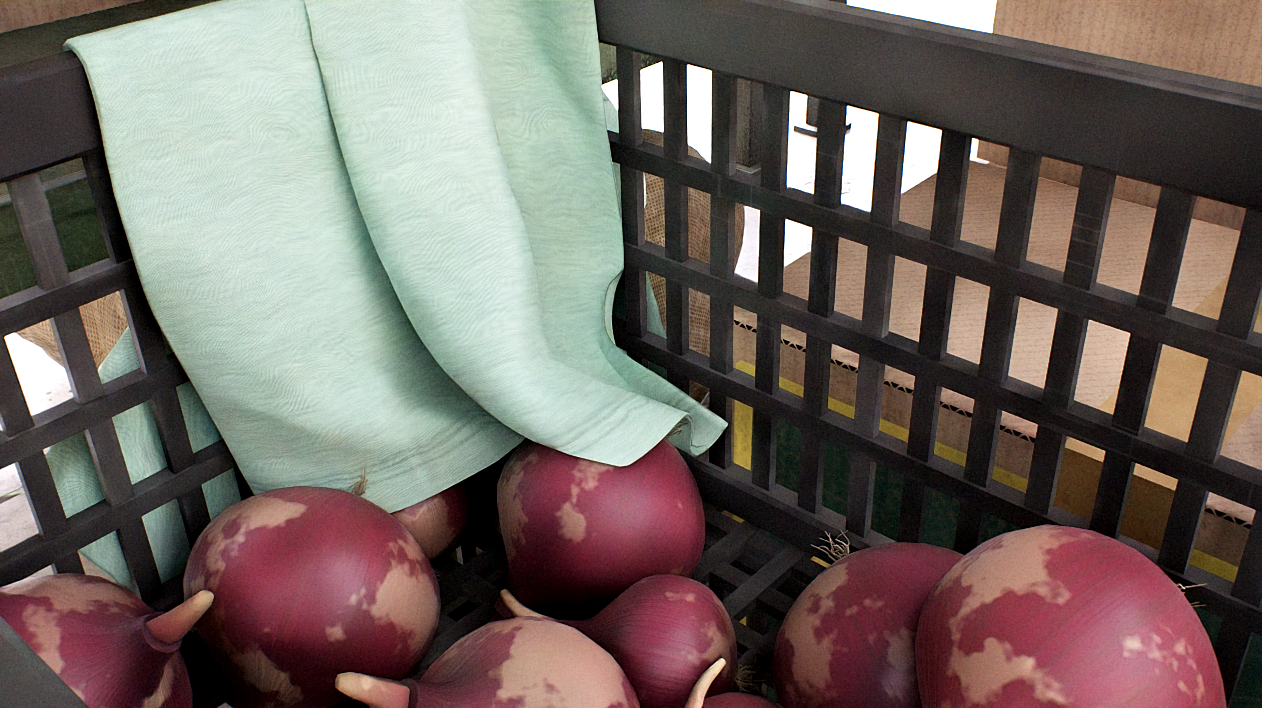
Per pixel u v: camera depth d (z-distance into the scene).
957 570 0.315
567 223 0.470
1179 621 0.289
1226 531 0.448
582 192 0.467
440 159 0.409
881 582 0.360
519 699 0.328
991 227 0.644
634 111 0.442
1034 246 0.625
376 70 0.404
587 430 0.410
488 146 0.417
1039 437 0.381
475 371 0.410
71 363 0.380
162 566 0.444
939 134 1.438
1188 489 0.354
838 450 0.561
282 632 0.373
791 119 1.492
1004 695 0.287
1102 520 0.378
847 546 0.392
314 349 0.406
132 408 0.413
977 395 0.389
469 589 0.462
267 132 0.390
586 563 0.405
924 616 0.318
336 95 0.402
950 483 0.411
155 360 0.402
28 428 0.377
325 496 0.400
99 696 0.344
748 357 0.577
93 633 0.350
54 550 0.396
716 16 0.394
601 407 0.419
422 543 0.449
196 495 0.433
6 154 0.341
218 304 0.386
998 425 0.393
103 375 0.411
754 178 0.422
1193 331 0.332
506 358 0.408
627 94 0.441
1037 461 0.386
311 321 0.405
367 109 0.405
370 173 0.409
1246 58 0.634
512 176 0.457
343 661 0.379
